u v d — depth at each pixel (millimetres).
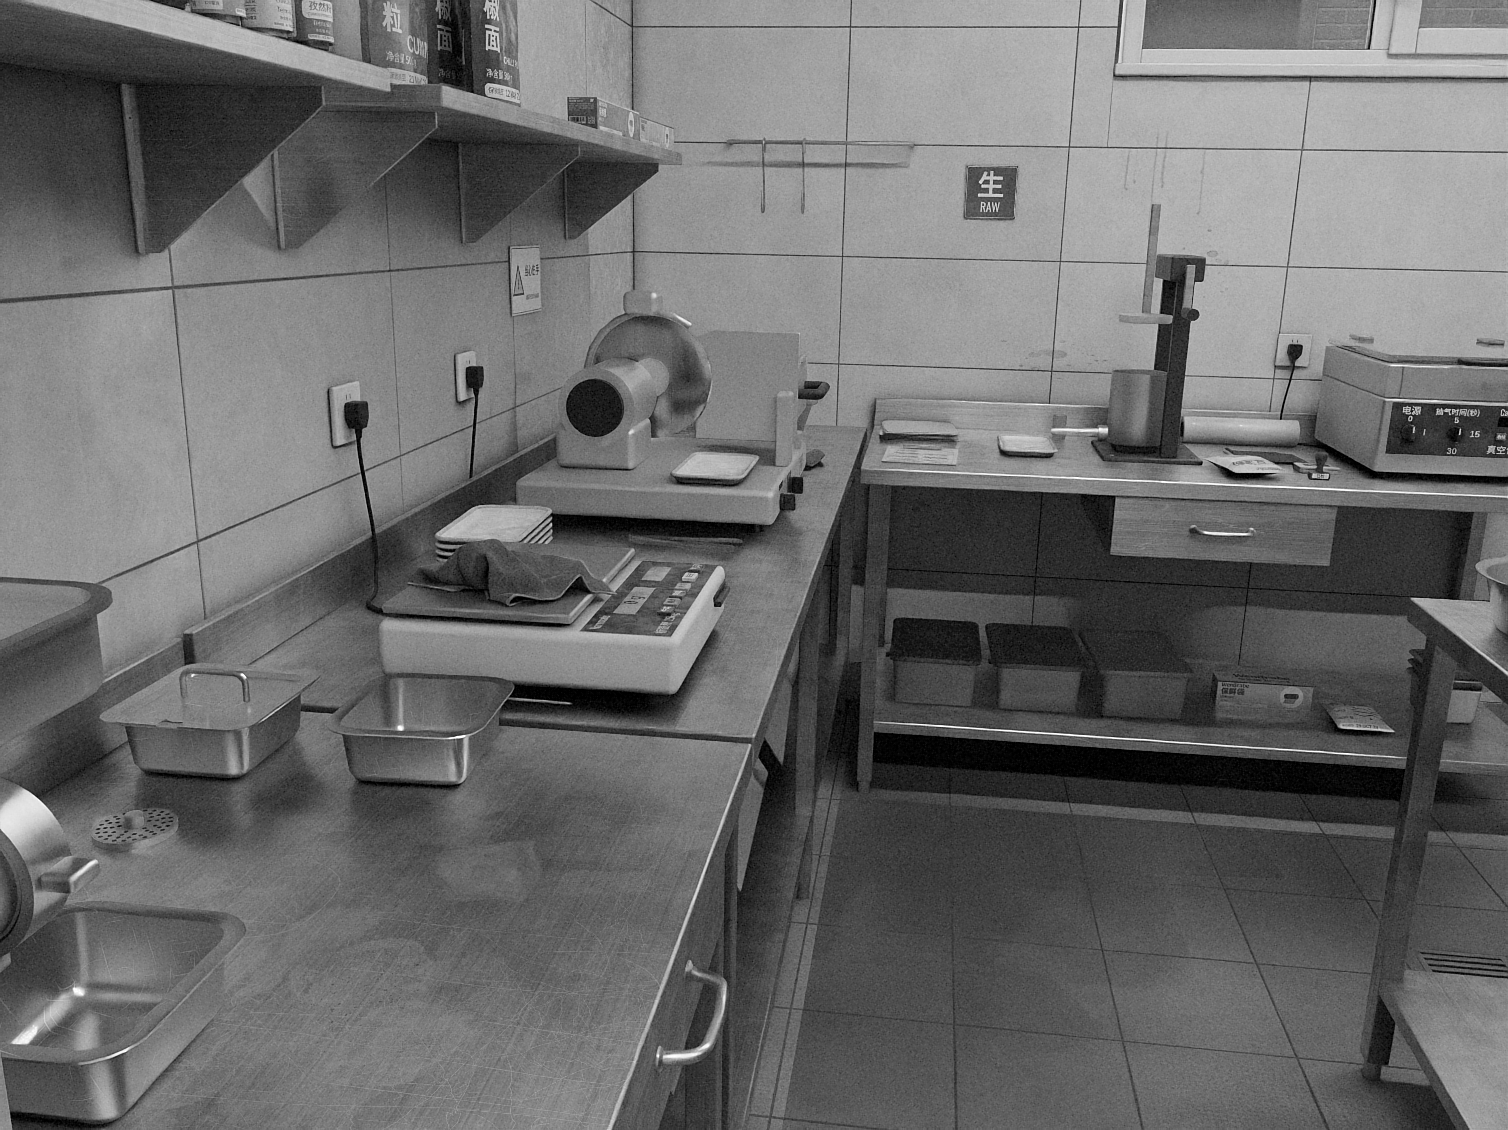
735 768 1336
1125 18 3412
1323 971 2507
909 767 3413
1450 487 2917
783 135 3503
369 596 1914
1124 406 3188
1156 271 3235
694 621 1581
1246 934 2633
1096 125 3390
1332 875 2882
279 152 1658
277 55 1154
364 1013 913
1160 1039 2285
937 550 3742
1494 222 3321
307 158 1655
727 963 1525
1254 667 3649
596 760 1349
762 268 3602
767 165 3529
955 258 3526
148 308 1411
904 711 3264
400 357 2086
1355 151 3323
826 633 3853
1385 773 3437
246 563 1644
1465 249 3347
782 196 3545
